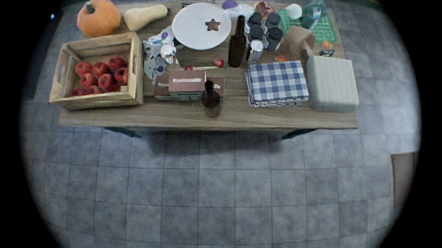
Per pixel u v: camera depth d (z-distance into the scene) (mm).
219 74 795
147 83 784
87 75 709
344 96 694
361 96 1616
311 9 842
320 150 1497
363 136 1526
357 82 1650
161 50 683
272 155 1486
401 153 1482
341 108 718
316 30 855
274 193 1417
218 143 1505
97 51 763
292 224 1361
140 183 1426
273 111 758
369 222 1352
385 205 1381
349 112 760
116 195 1401
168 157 1476
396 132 1537
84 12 726
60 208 1359
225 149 1495
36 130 1516
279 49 828
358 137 1524
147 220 1361
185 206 1391
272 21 747
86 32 747
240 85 784
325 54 806
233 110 758
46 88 1618
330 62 729
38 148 1476
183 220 1366
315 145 1507
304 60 816
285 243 1327
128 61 796
